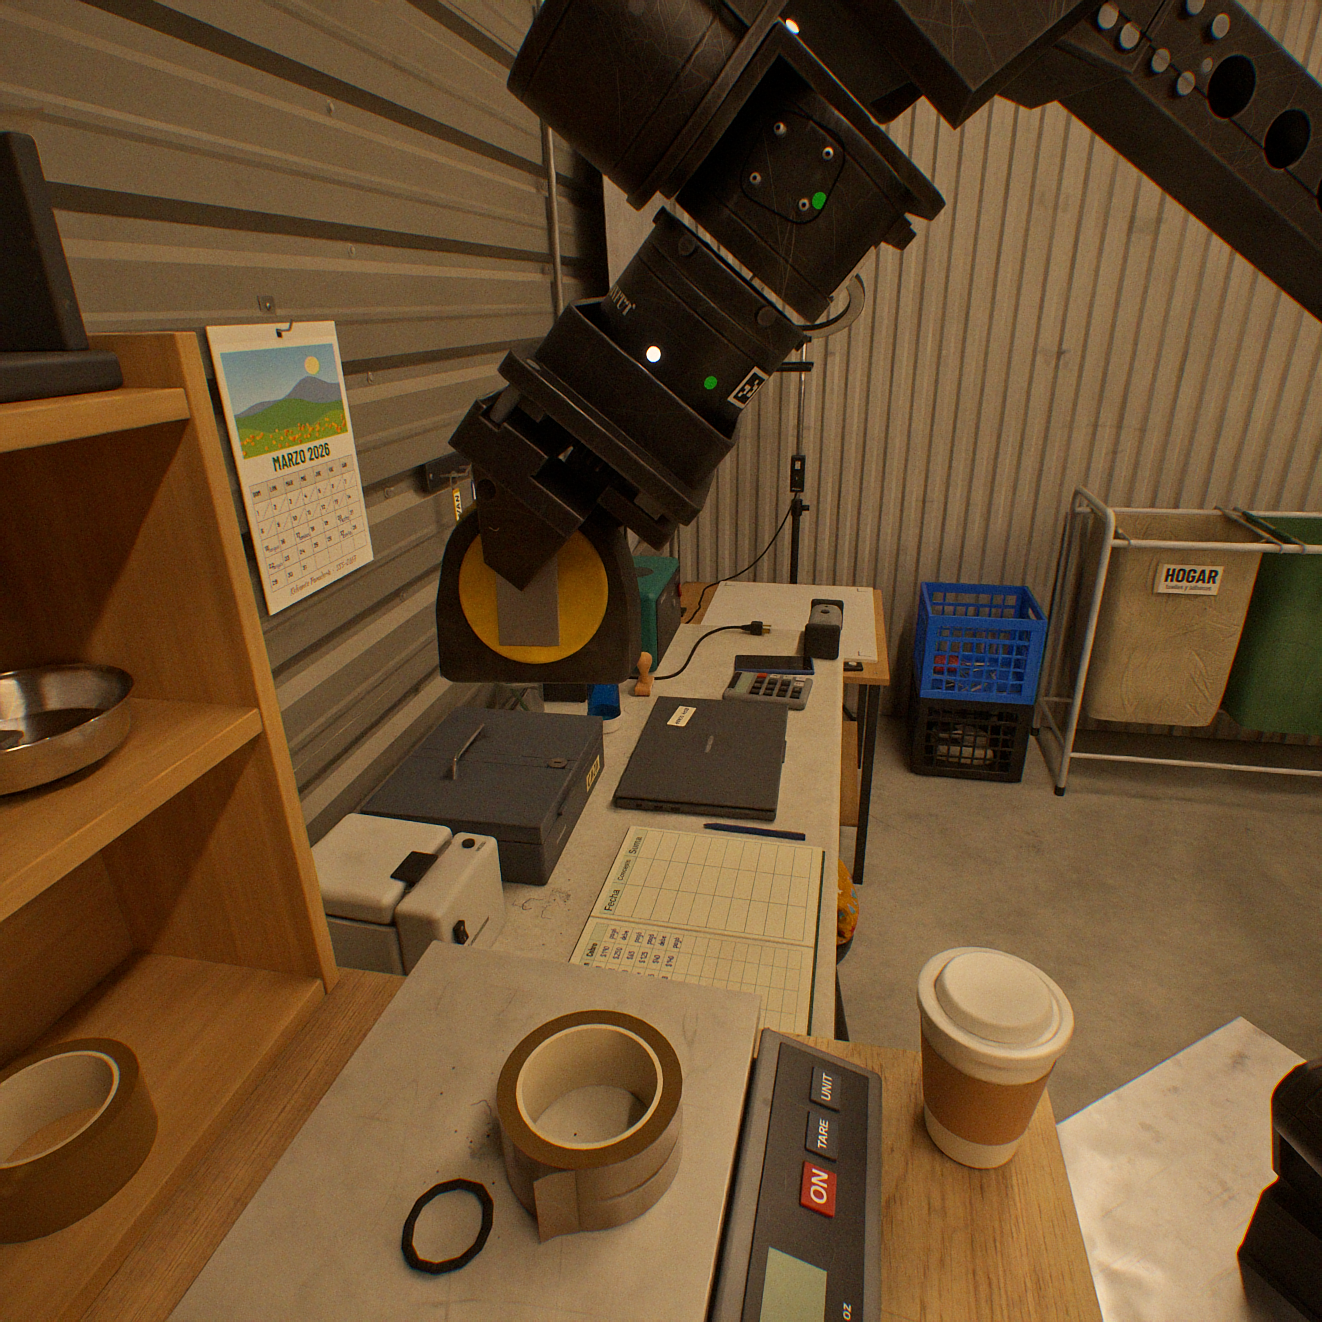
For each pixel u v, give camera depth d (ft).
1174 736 9.482
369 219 3.473
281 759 1.975
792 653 5.672
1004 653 9.505
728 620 7.510
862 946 6.517
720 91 0.699
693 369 0.825
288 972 2.229
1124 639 7.834
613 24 0.673
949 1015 1.648
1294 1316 1.865
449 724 4.170
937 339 8.402
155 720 1.845
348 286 3.358
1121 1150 2.234
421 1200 1.491
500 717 4.230
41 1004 2.051
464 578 0.967
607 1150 1.419
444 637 0.995
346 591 3.477
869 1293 1.441
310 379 3.107
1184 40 0.796
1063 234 7.807
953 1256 1.593
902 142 7.820
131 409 1.507
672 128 0.717
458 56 4.136
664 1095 1.515
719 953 3.028
